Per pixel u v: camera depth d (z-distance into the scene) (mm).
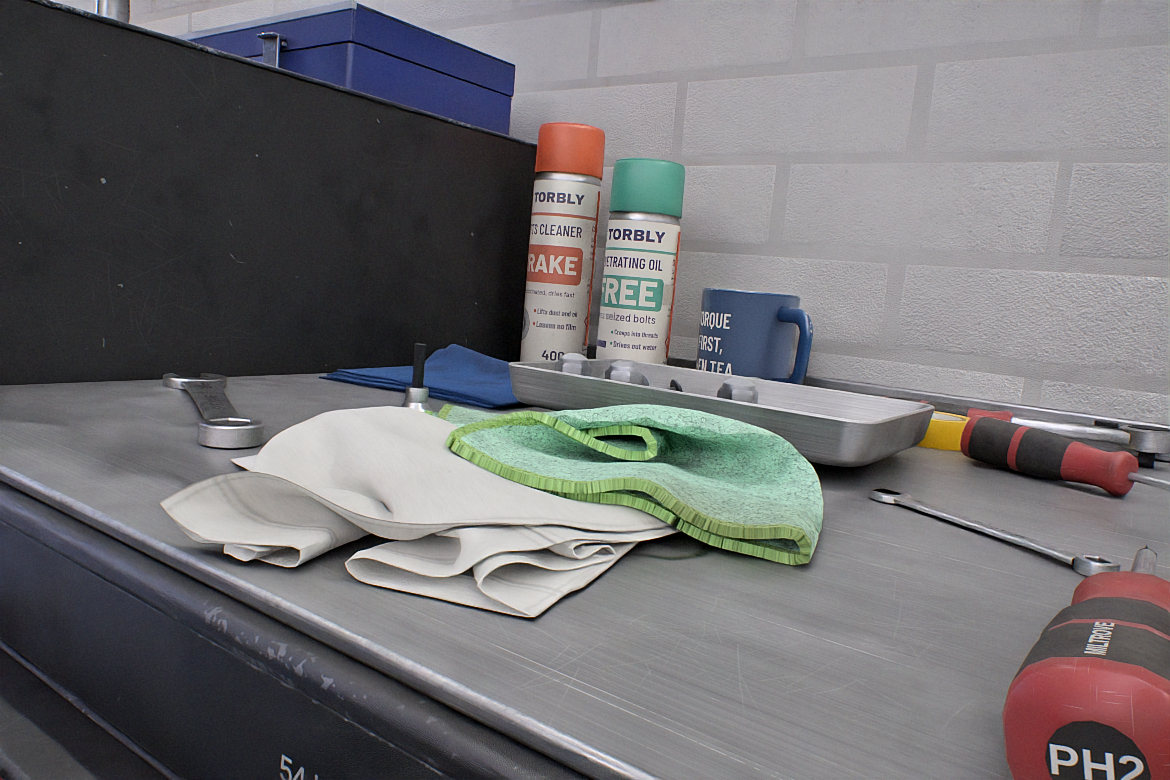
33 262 502
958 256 724
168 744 247
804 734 175
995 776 166
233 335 613
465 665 193
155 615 248
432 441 318
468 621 217
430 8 1075
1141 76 641
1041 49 680
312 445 310
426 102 805
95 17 509
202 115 572
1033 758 147
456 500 266
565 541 260
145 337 562
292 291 647
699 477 356
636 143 905
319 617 212
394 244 721
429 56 800
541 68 976
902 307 752
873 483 437
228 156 590
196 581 243
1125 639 159
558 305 797
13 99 482
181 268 575
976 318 716
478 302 814
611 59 919
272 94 611
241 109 593
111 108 525
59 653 288
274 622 220
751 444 369
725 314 688
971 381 721
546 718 172
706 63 852
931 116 730
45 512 292
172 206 564
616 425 369
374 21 745
